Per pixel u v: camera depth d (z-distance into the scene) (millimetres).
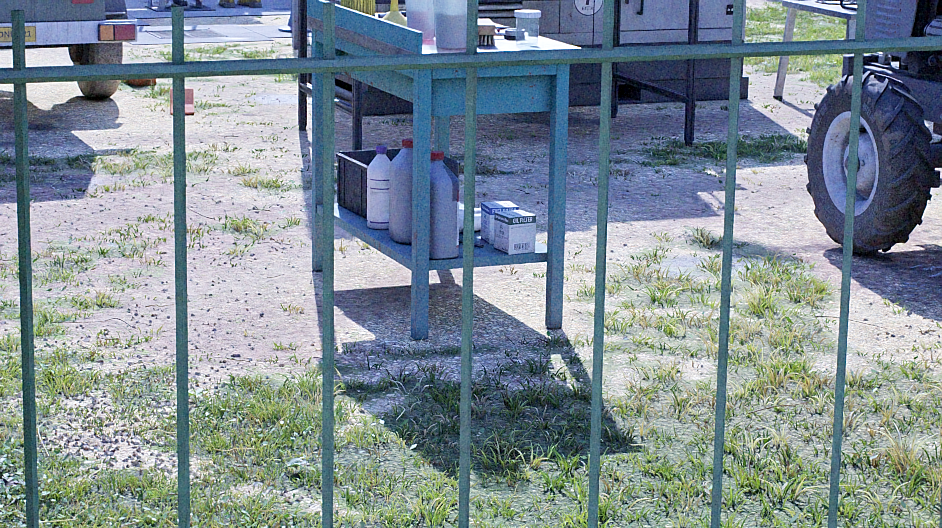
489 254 6272
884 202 7134
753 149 9271
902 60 7556
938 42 784
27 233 677
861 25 775
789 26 10842
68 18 9539
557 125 6196
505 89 6151
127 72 674
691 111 9496
